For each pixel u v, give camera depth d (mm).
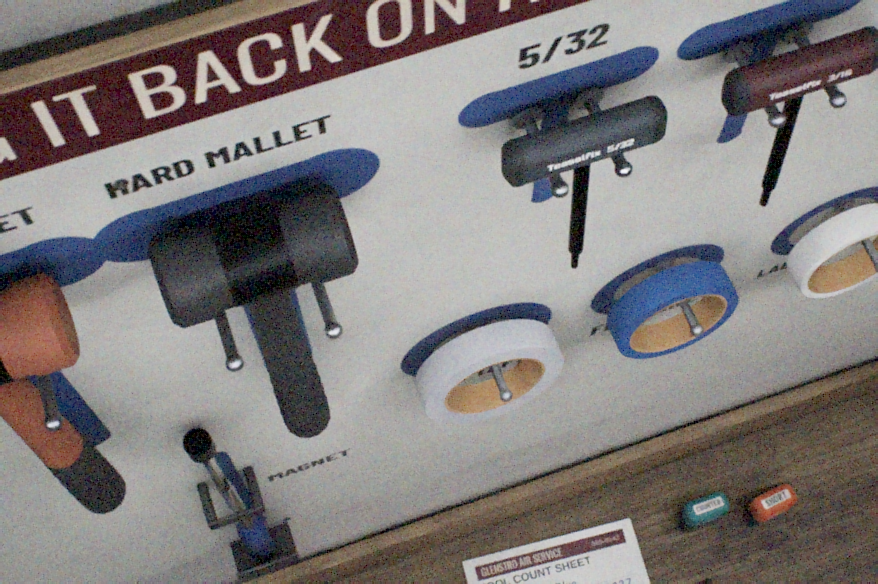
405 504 1549
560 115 759
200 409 979
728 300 1047
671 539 1706
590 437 1566
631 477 1735
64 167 633
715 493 1655
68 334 688
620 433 1600
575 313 1074
